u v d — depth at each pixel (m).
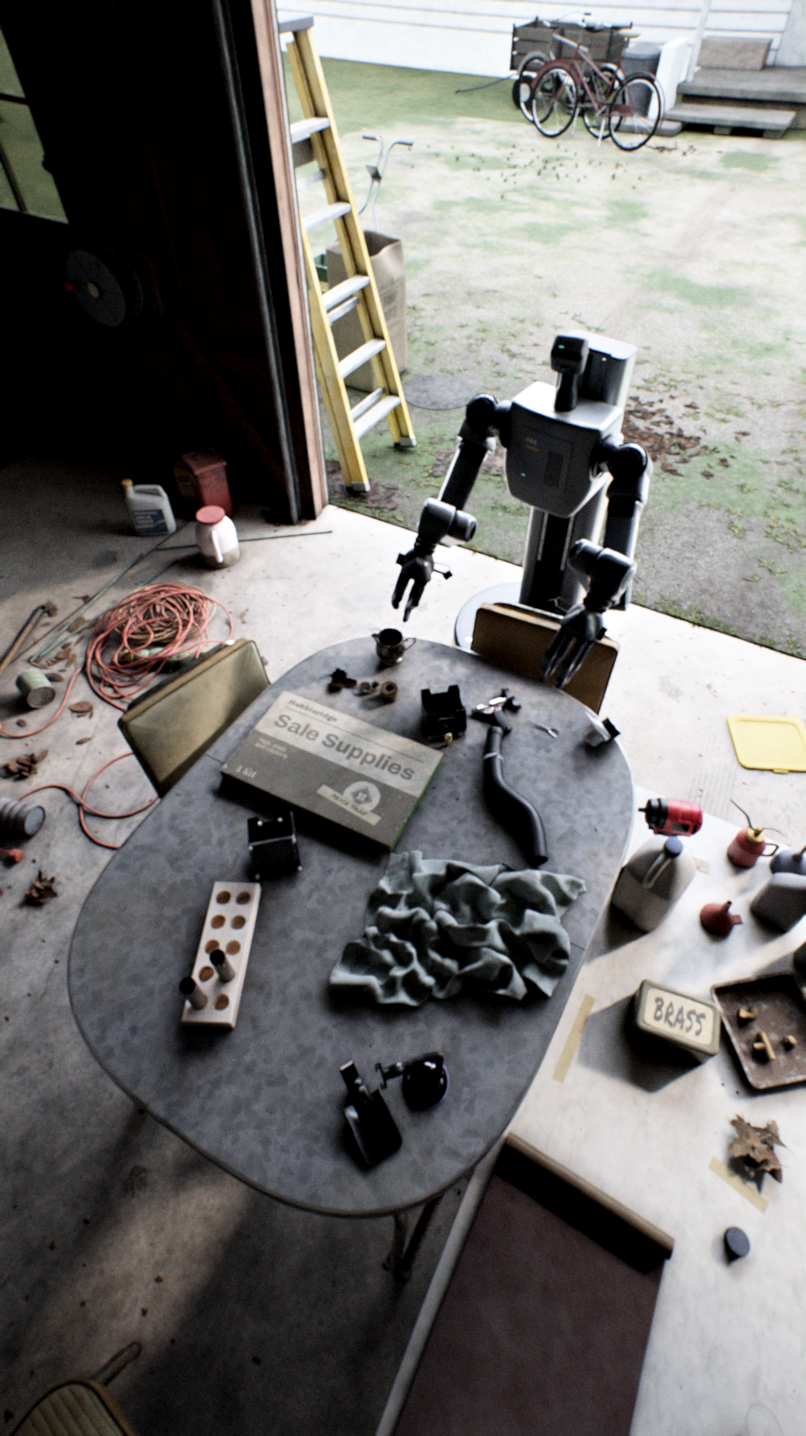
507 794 1.570
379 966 1.351
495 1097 1.216
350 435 3.507
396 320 4.385
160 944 1.386
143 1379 1.544
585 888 1.470
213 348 3.219
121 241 3.033
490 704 1.782
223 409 3.512
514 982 1.308
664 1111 1.475
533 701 1.809
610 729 1.690
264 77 2.324
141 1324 1.597
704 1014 1.527
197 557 3.375
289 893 1.459
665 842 1.563
